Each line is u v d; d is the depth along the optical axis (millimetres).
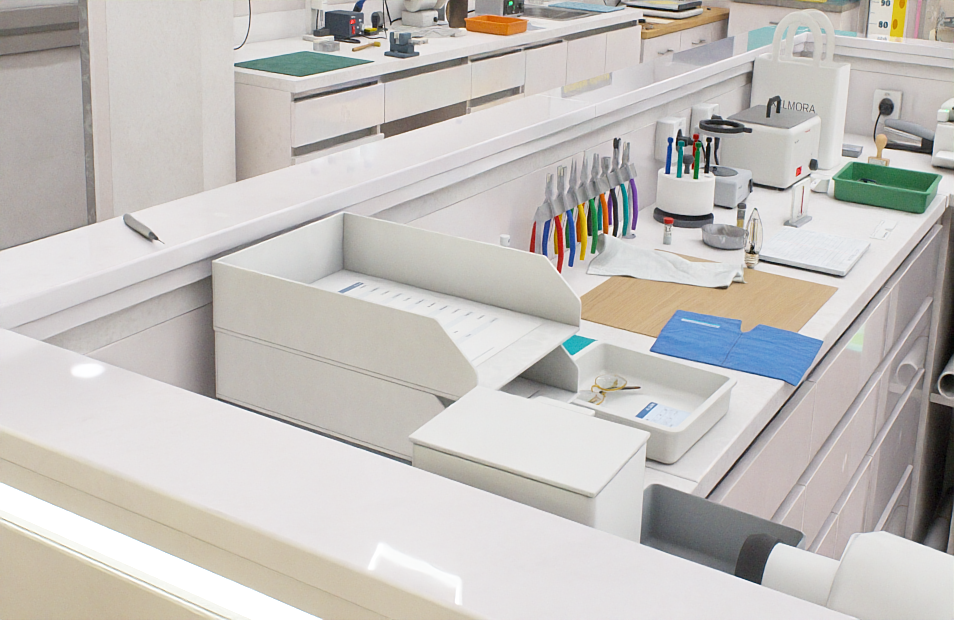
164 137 3826
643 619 712
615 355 1698
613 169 2268
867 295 2163
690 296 2046
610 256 2188
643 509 1269
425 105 4456
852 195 2693
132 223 1371
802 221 2507
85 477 864
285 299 1319
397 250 1540
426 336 1236
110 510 866
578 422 930
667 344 1833
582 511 834
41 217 5387
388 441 1284
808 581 902
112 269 1250
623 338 1855
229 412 944
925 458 3080
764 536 938
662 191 2460
